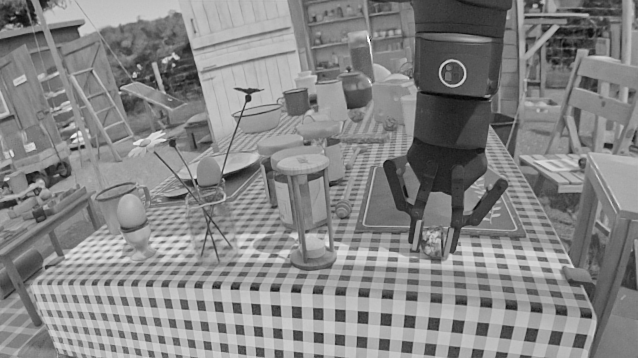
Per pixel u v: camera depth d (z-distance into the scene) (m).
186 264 0.580
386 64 1.800
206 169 0.651
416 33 0.287
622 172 0.553
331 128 0.596
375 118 0.939
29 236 2.062
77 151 7.964
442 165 0.347
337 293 0.424
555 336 0.301
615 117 0.812
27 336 2.192
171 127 6.933
